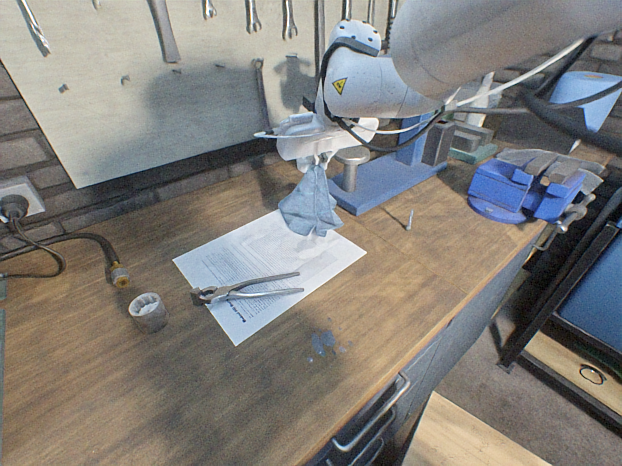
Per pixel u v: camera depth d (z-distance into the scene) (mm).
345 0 862
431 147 858
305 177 648
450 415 467
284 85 868
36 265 616
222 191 843
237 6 694
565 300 1027
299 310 518
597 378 1135
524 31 161
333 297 539
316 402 399
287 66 846
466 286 555
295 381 422
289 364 441
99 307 529
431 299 532
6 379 429
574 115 1032
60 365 445
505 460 421
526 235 670
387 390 590
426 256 621
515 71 1373
